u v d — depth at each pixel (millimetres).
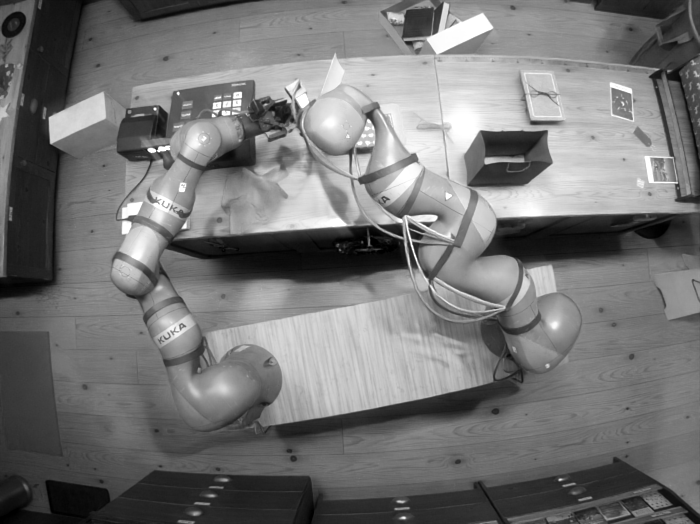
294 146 1600
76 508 2410
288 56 2595
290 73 1624
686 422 2333
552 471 2351
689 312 2199
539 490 2097
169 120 1562
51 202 2442
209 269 2507
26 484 2406
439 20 2413
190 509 1768
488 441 2382
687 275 2136
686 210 1534
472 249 1084
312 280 2484
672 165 1539
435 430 2398
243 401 1246
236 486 2134
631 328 2401
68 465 2440
